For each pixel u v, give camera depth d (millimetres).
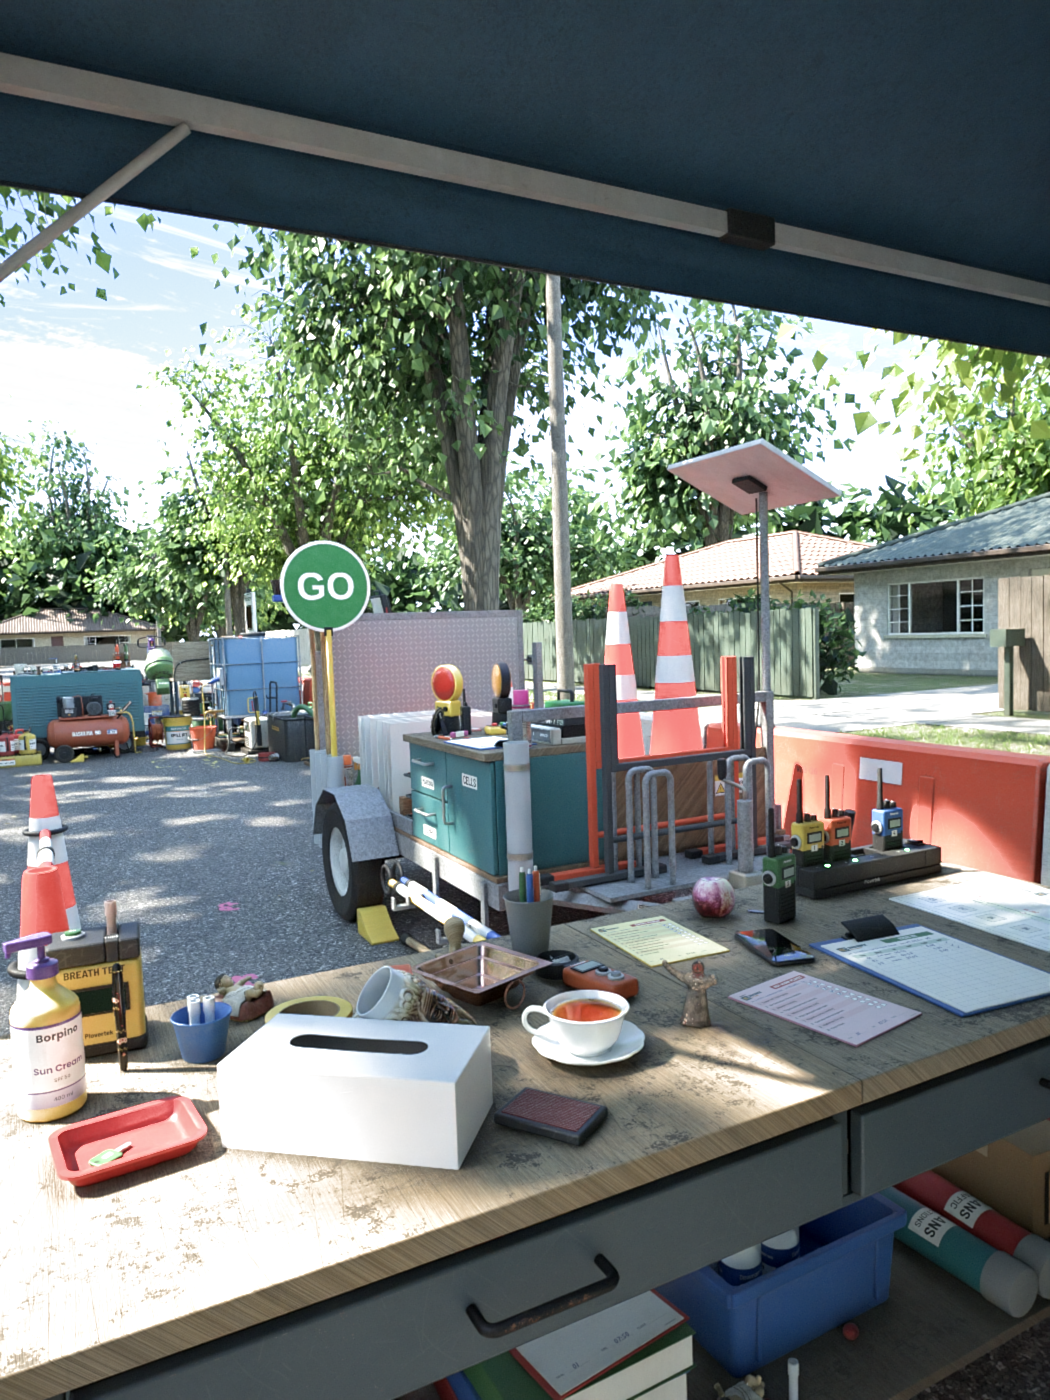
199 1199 891
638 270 1817
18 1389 684
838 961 1459
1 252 11235
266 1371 785
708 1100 1046
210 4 1329
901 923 1630
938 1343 1404
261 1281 774
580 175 1750
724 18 1522
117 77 1331
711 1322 1382
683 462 3699
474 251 1660
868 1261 1461
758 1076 1097
